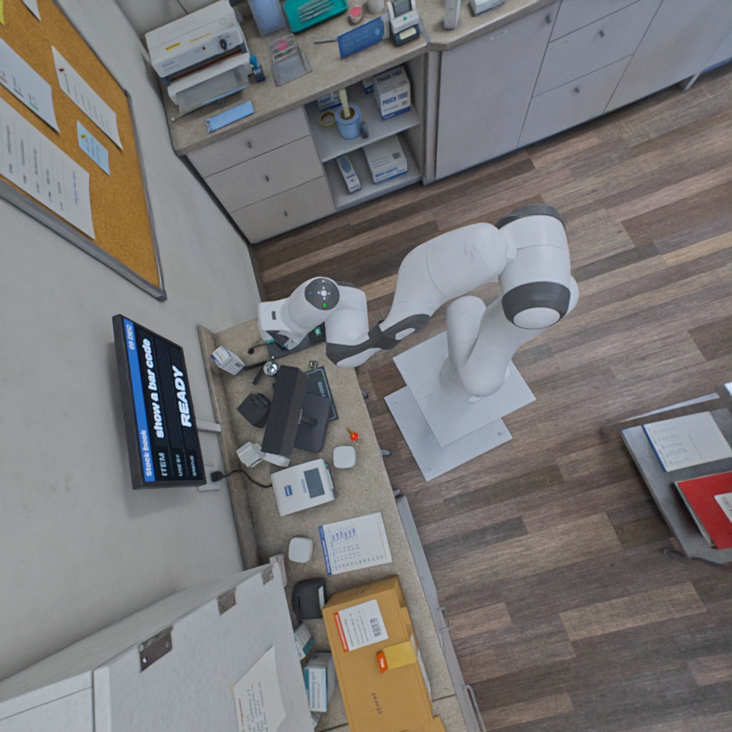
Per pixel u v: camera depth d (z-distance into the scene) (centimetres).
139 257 116.1
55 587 62.0
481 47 174.2
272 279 257.7
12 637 54.8
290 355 142.5
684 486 167.4
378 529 122.6
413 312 70.6
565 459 201.2
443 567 198.7
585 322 216.4
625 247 222.8
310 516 127.4
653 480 175.0
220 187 206.4
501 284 65.6
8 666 53.5
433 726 107.5
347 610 104.5
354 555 122.0
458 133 214.6
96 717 38.4
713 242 215.4
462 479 207.5
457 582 196.0
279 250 262.3
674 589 180.8
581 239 228.4
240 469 134.0
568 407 207.1
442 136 213.2
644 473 176.3
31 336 72.6
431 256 65.1
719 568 151.4
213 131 176.3
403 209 253.7
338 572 121.5
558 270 59.9
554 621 185.2
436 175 240.1
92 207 101.7
